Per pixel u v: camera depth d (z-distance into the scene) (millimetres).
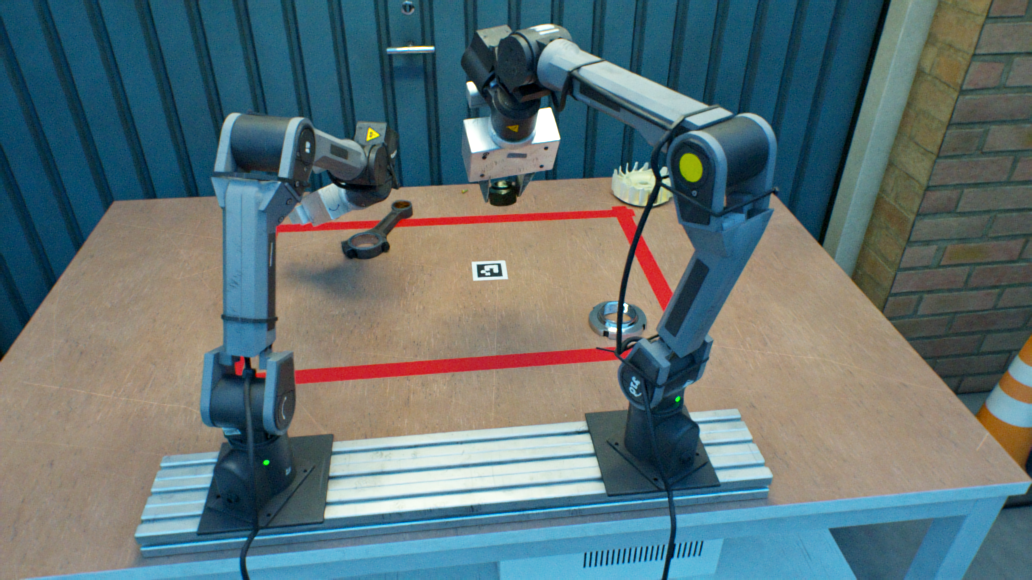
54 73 1521
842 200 1919
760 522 947
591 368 1129
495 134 940
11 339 1850
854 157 1853
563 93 790
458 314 1242
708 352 844
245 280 770
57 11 1459
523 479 895
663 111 696
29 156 1607
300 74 1602
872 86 1761
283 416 806
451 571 1370
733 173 657
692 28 1656
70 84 1548
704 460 908
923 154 1699
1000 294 1929
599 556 1298
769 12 1660
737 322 1228
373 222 1502
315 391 1083
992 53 1540
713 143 643
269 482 846
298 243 1432
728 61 1711
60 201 1680
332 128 1666
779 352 1164
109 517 895
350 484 887
